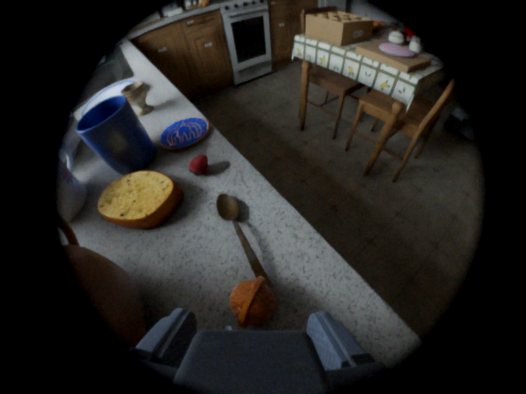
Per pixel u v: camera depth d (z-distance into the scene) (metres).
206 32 1.638
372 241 1.089
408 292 0.910
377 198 1.250
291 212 0.217
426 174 1.333
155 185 0.224
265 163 1.502
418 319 0.827
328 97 1.996
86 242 0.211
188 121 0.325
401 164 1.180
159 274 0.186
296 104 1.950
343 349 0.074
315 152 1.532
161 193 0.216
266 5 1.725
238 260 0.190
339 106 1.354
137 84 0.348
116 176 0.273
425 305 0.860
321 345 0.090
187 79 1.846
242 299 0.139
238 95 2.146
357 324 0.150
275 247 0.195
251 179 0.249
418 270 0.967
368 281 0.967
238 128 1.784
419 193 1.245
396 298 0.902
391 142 1.546
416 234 1.085
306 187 1.342
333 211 1.220
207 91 2.127
